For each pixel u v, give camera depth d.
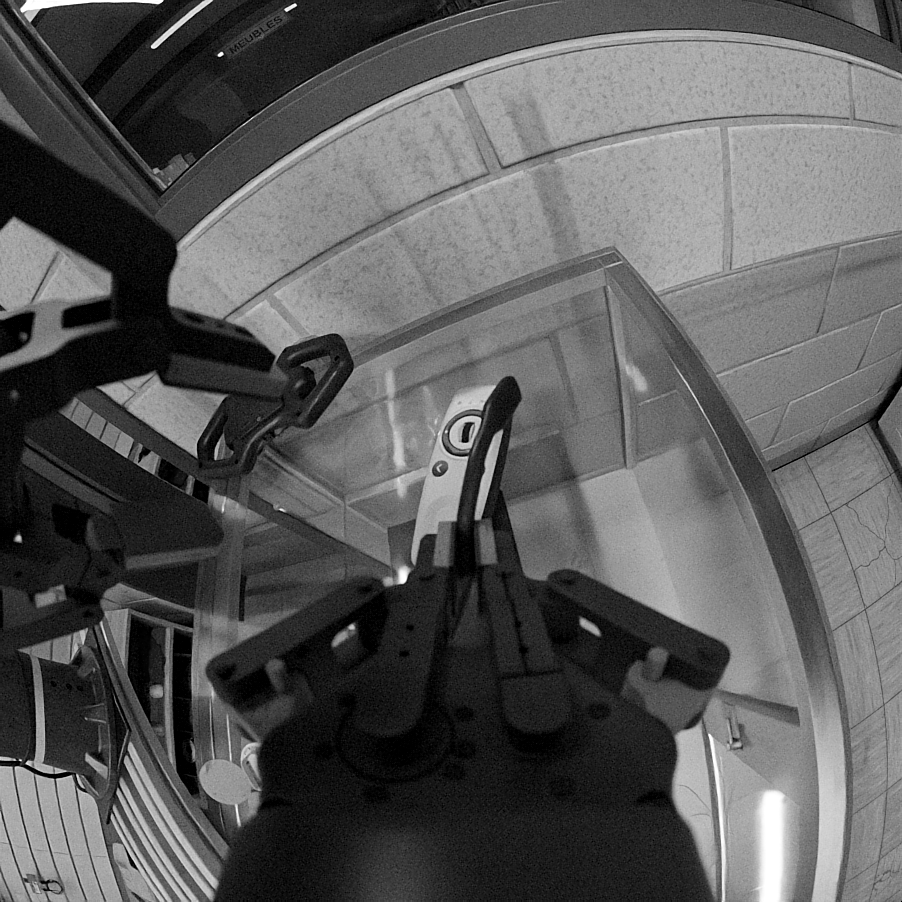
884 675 0.480
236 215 0.282
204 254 0.304
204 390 0.081
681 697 0.067
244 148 0.294
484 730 0.063
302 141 0.305
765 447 0.816
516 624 0.087
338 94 0.270
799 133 0.209
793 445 0.843
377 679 0.068
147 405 0.447
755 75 0.170
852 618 0.634
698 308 0.439
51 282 0.255
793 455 0.901
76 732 0.200
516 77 0.216
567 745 0.057
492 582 0.112
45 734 0.165
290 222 0.302
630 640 0.084
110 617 1.132
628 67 0.199
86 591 0.078
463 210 0.322
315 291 0.371
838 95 0.140
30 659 0.209
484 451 0.156
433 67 0.259
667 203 0.317
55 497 0.073
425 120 0.245
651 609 0.090
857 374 0.596
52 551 0.060
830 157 0.219
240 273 0.333
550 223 0.340
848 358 0.545
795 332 0.480
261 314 0.380
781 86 0.168
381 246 0.343
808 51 0.112
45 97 0.119
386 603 0.112
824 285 0.393
